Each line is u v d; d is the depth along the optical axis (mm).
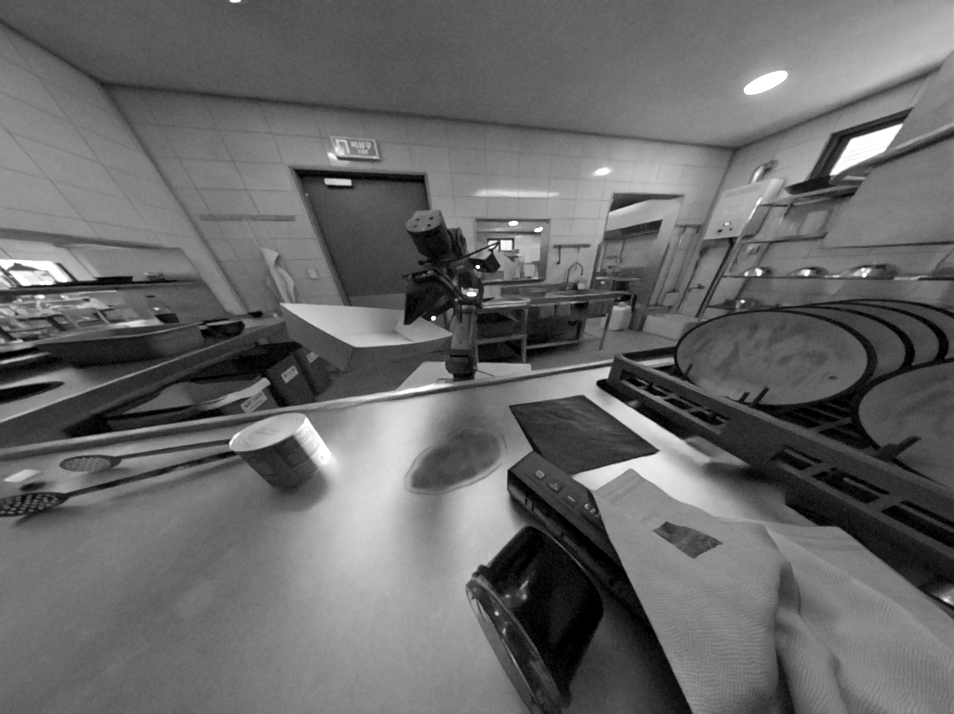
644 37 1101
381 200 1843
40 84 1002
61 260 5985
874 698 131
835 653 149
